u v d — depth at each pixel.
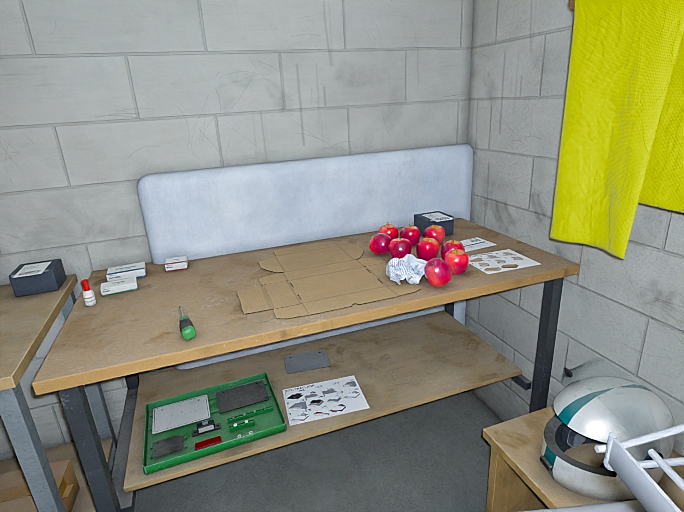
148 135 1.458
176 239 1.545
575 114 0.977
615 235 0.937
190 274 1.446
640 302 1.238
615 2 0.861
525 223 1.625
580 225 1.025
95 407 1.631
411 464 1.766
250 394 1.519
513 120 1.598
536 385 1.536
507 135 1.641
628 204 0.895
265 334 1.054
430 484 1.671
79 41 1.317
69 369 0.946
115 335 1.079
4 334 1.114
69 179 1.418
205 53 1.441
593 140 0.957
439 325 1.929
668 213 1.124
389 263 1.312
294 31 1.513
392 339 1.838
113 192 1.474
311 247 1.638
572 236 1.044
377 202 1.770
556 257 1.421
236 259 1.563
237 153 1.573
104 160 1.436
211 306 1.207
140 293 1.318
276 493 1.668
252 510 1.604
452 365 1.641
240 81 1.503
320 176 1.655
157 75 1.414
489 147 1.749
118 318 1.167
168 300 1.260
